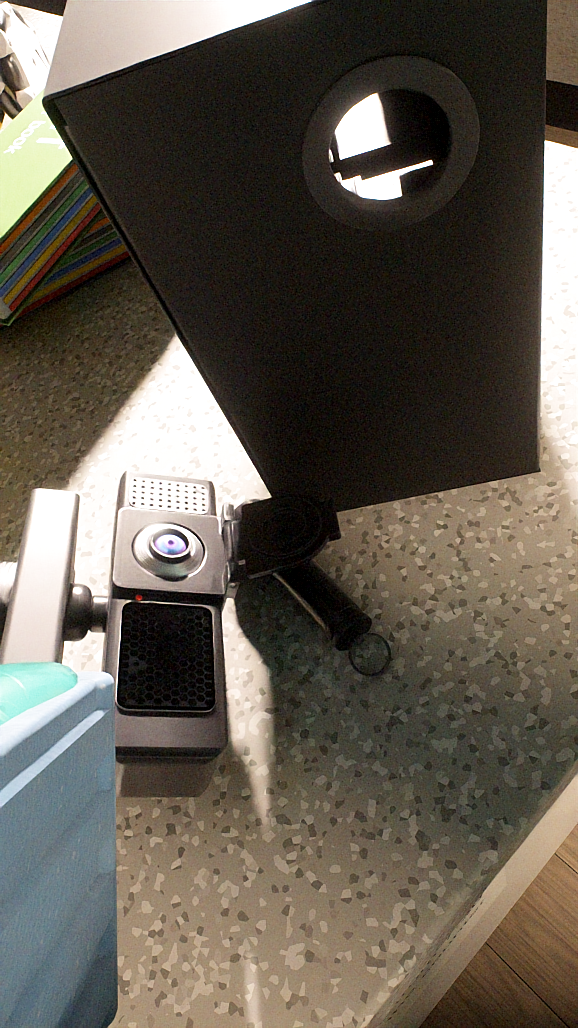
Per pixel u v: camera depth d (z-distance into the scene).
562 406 0.237
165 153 0.131
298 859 0.188
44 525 0.199
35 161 0.312
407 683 0.204
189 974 0.182
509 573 0.212
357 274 0.156
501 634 0.204
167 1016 0.178
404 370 0.183
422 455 0.215
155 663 0.182
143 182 0.135
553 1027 0.868
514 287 0.162
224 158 0.132
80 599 0.197
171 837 0.201
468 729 0.193
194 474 0.268
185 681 0.181
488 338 0.175
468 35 0.117
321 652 0.216
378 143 0.159
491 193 0.141
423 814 0.185
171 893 0.193
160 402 0.293
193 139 0.129
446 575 0.218
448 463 0.220
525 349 0.179
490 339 0.176
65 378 0.319
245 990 0.176
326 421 0.199
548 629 0.201
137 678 0.178
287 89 0.122
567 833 0.848
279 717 0.210
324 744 0.202
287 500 0.213
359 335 0.172
